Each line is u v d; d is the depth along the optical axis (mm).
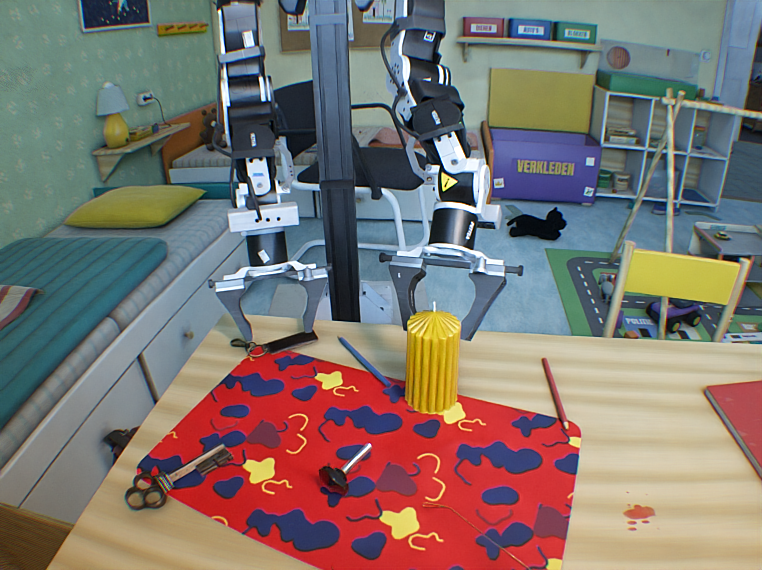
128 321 1297
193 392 613
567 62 2952
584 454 505
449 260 573
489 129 3151
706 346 661
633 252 909
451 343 527
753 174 3875
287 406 589
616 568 379
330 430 553
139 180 2589
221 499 464
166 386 1472
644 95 2640
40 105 1743
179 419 568
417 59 726
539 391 601
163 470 494
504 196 3023
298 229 2702
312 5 691
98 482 1114
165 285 1486
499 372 638
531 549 407
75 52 1892
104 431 1154
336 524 441
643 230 2619
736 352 643
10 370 914
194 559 401
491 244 2465
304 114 1958
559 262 2262
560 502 451
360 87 3271
